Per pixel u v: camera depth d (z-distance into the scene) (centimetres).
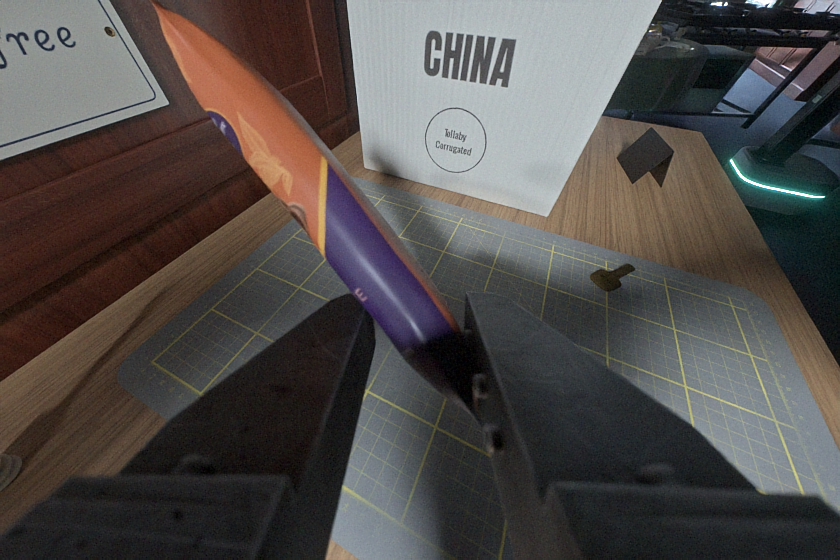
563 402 5.7
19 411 17.6
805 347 21.5
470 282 24.8
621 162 40.3
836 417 18.2
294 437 5.2
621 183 37.0
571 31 20.6
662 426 5.2
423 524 14.2
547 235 29.3
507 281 25.0
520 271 25.8
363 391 9.1
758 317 22.9
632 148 39.4
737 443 16.9
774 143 170.1
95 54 18.8
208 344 20.5
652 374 19.6
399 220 30.5
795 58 360.5
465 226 30.0
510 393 6.0
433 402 18.1
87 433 16.8
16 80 16.4
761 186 173.3
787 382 19.4
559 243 28.5
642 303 23.7
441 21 23.5
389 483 15.3
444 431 17.0
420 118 30.1
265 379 6.7
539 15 20.7
